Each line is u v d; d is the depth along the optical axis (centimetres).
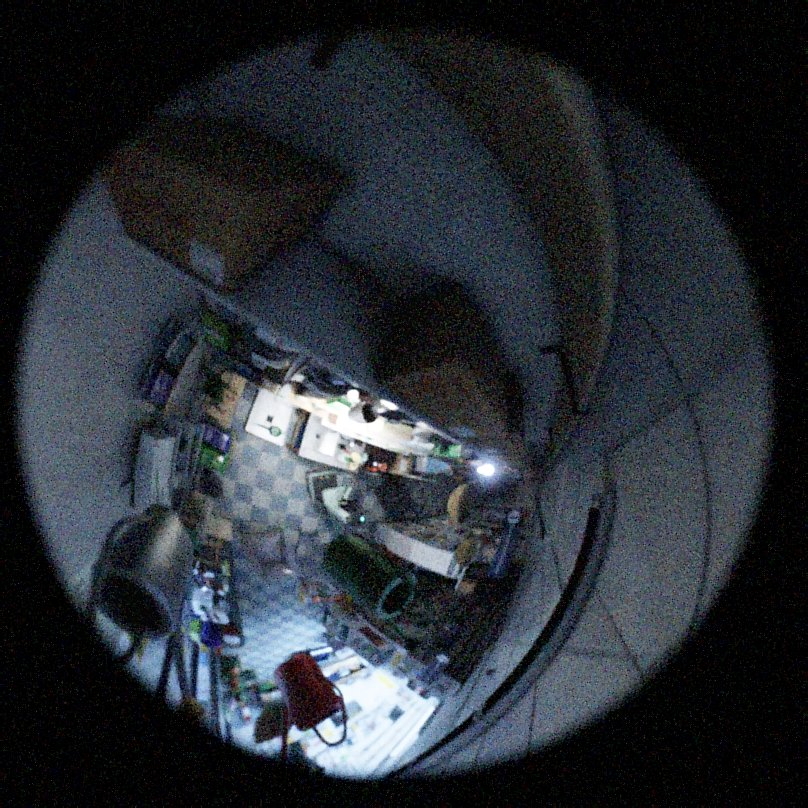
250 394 199.8
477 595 255.8
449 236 26.3
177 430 43.1
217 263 10.4
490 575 103.9
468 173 9.8
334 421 158.3
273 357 55.4
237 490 158.3
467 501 123.9
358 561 31.8
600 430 44.1
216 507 122.6
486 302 40.6
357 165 10.6
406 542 258.3
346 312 36.3
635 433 15.1
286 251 24.5
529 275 27.2
